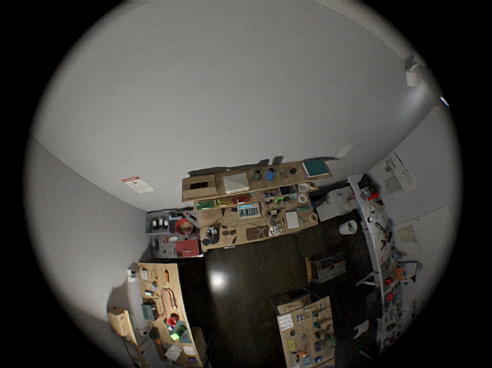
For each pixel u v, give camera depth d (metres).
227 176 1.006
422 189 0.820
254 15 0.214
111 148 0.565
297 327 0.892
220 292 1.686
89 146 0.471
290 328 0.894
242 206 1.559
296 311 1.004
